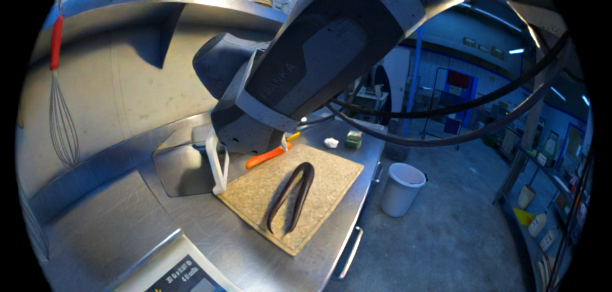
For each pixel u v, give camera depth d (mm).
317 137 705
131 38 289
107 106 294
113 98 307
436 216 1356
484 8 2292
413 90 2890
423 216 1379
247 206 339
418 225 1286
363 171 489
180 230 164
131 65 330
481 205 1376
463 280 684
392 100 3694
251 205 343
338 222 319
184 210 305
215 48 191
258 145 193
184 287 127
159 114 485
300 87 118
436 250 1010
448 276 767
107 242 102
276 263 234
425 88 5435
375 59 92
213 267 166
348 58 94
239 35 682
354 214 338
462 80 2461
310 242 275
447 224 1238
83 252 63
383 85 3520
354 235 1247
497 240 863
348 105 177
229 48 198
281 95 126
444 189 1739
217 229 279
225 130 178
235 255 237
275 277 212
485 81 3910
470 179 1906
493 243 857
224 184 363
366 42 82
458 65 4389
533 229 479
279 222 308
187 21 414
